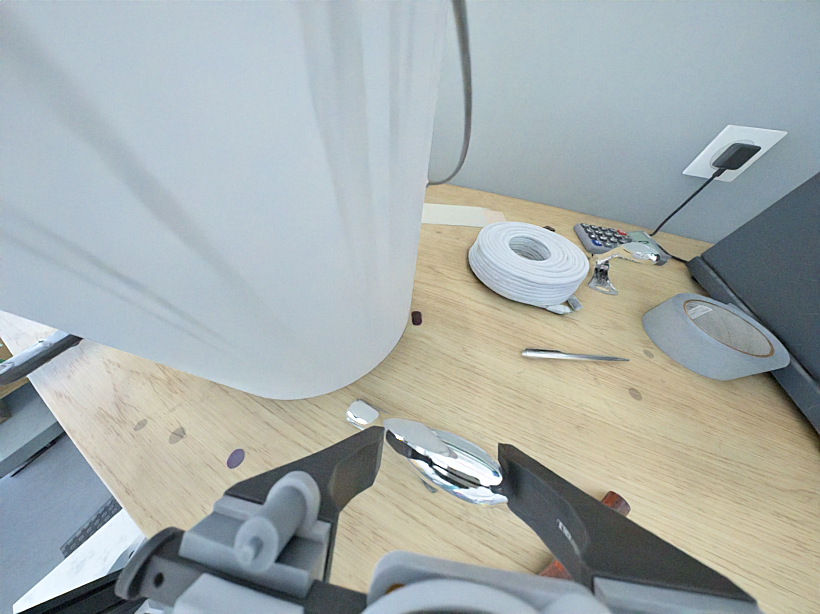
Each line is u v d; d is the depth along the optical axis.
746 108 0.304
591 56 0.338
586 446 0.172
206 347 0.089
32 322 0.242
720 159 0.330
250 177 0.050
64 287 0.051
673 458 0.165
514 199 0.546
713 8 0.261
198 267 0.059
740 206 0.383
